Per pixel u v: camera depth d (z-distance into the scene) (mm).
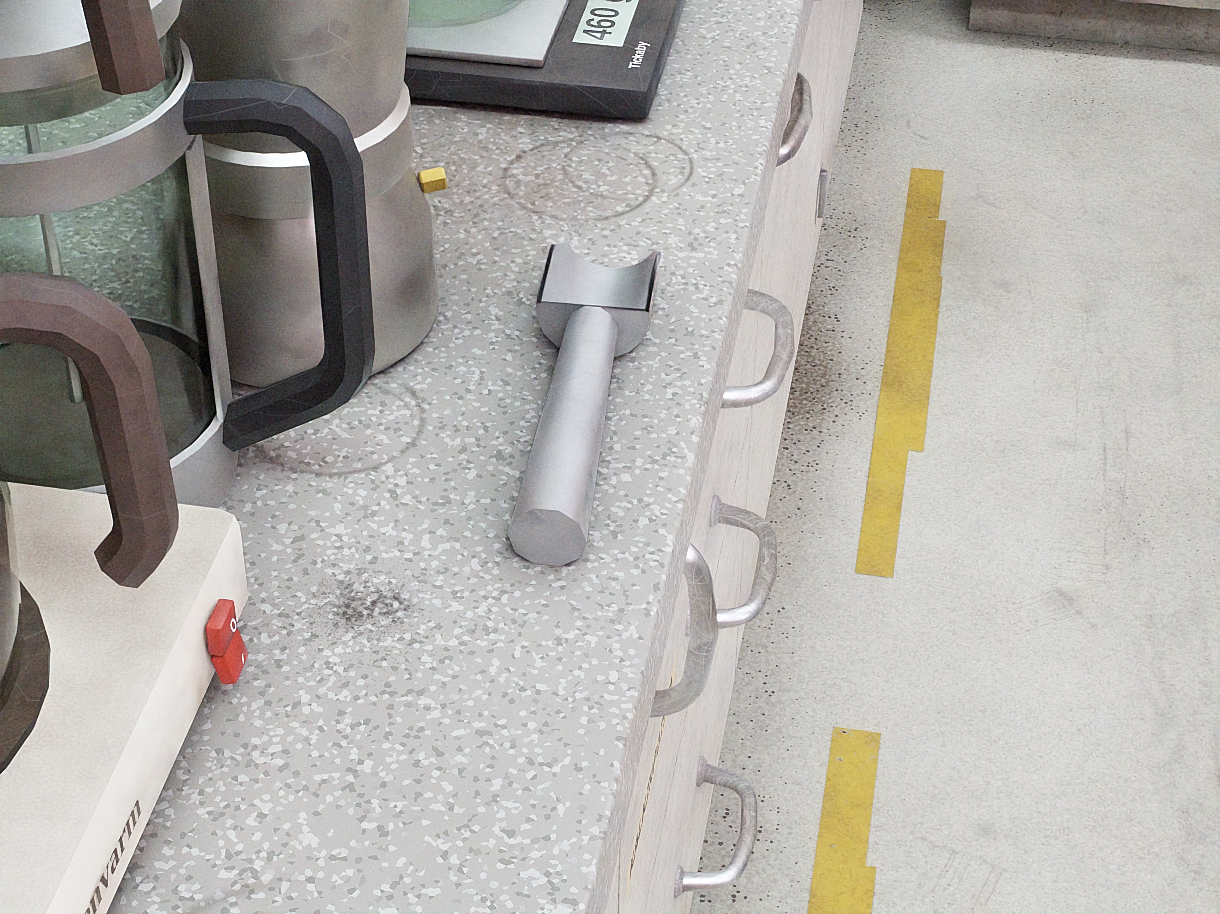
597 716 661
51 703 600
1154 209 2592
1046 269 2494
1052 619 2050
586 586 706
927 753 1918
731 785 1532
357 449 758
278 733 655
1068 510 2171
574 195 884
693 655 940
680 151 910
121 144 629
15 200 624
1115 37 2894
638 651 683
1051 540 2136
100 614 628
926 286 2464
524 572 710
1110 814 1866
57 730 593
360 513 732
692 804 1527
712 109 936
